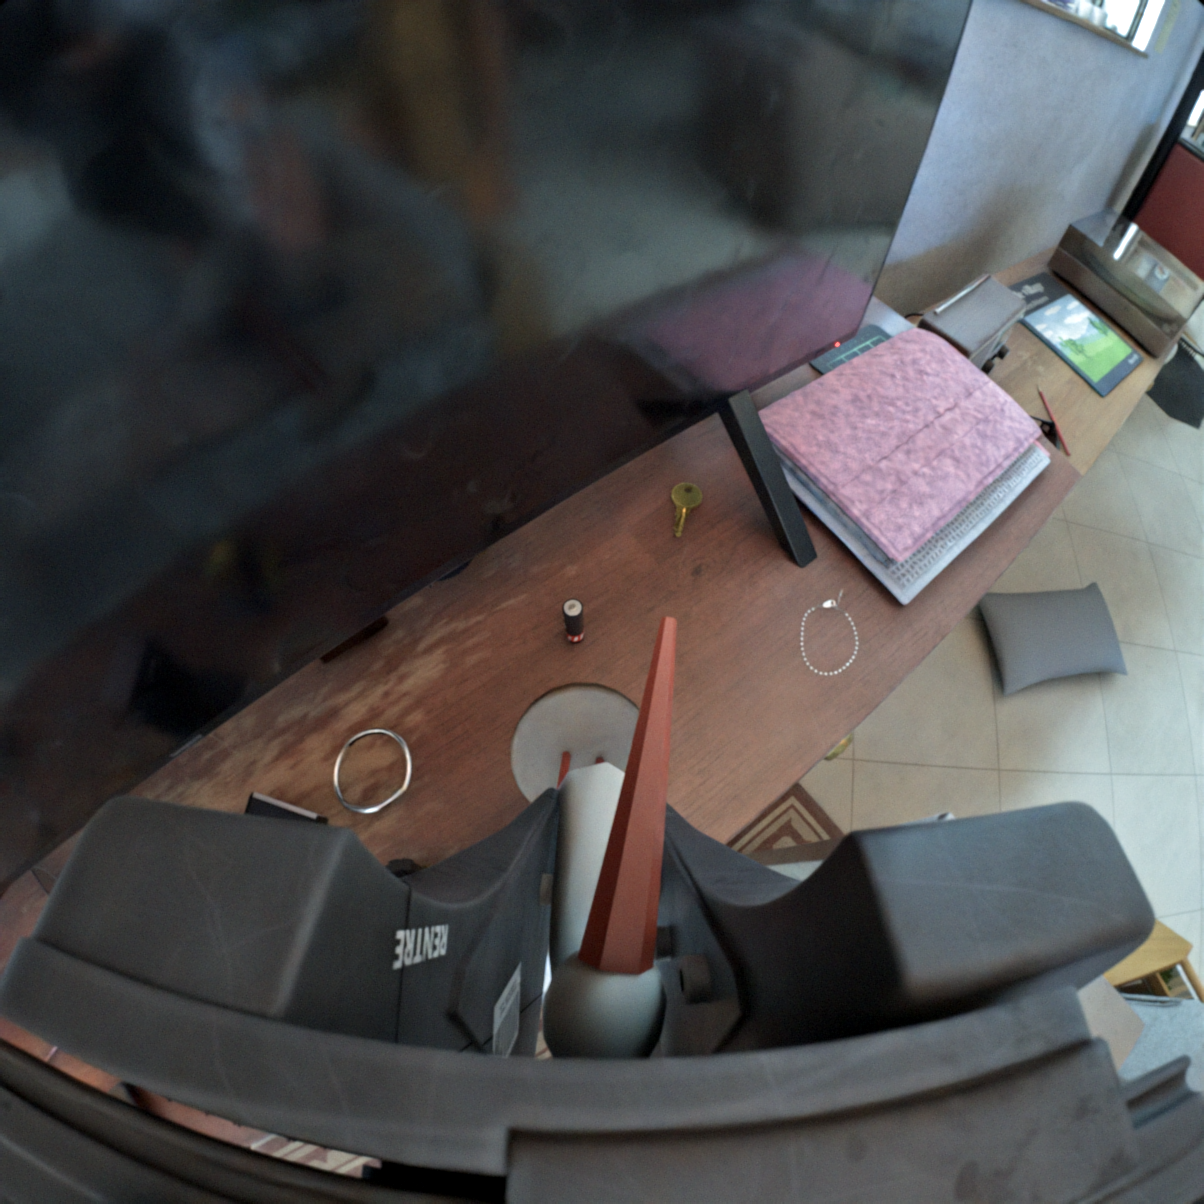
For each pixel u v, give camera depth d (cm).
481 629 45.1
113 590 20.5
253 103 11.3
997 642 129.9
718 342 35.9
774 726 41.9
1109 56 80.3
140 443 17.2
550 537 48.6
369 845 38.1
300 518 25.5
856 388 52.7
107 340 13.7
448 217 18.7
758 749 41.2
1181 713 126.1
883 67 22.6
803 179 27.5
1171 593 143.4
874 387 52.7
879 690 43.0
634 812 6.6
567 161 19.5
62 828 27.6
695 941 6.8
